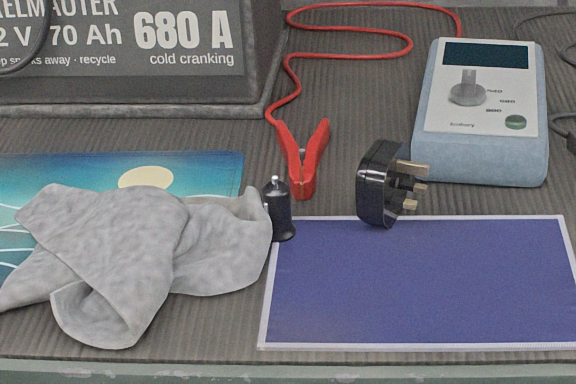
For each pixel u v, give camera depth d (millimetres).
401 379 563
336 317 602
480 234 668
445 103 754
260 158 781
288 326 597
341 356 575
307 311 608
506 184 718
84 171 776
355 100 859
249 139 809
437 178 728
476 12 1021
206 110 838
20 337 604
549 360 560
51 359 589
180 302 628
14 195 750
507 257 644
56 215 693
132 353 587
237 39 802
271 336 590
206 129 828
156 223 634
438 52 837
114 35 814
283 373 571
